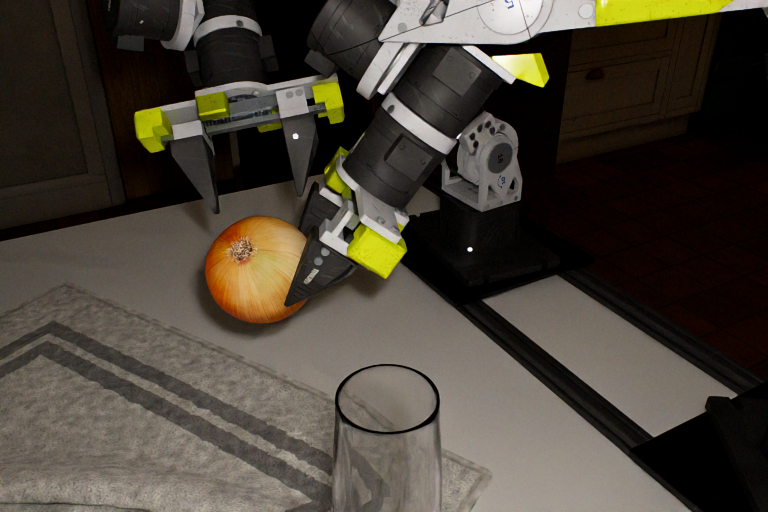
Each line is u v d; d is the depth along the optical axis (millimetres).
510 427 629
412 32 413
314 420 631
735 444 561
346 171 470
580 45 2814
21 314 781
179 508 516
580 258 845
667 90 3176
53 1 2334
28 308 792
